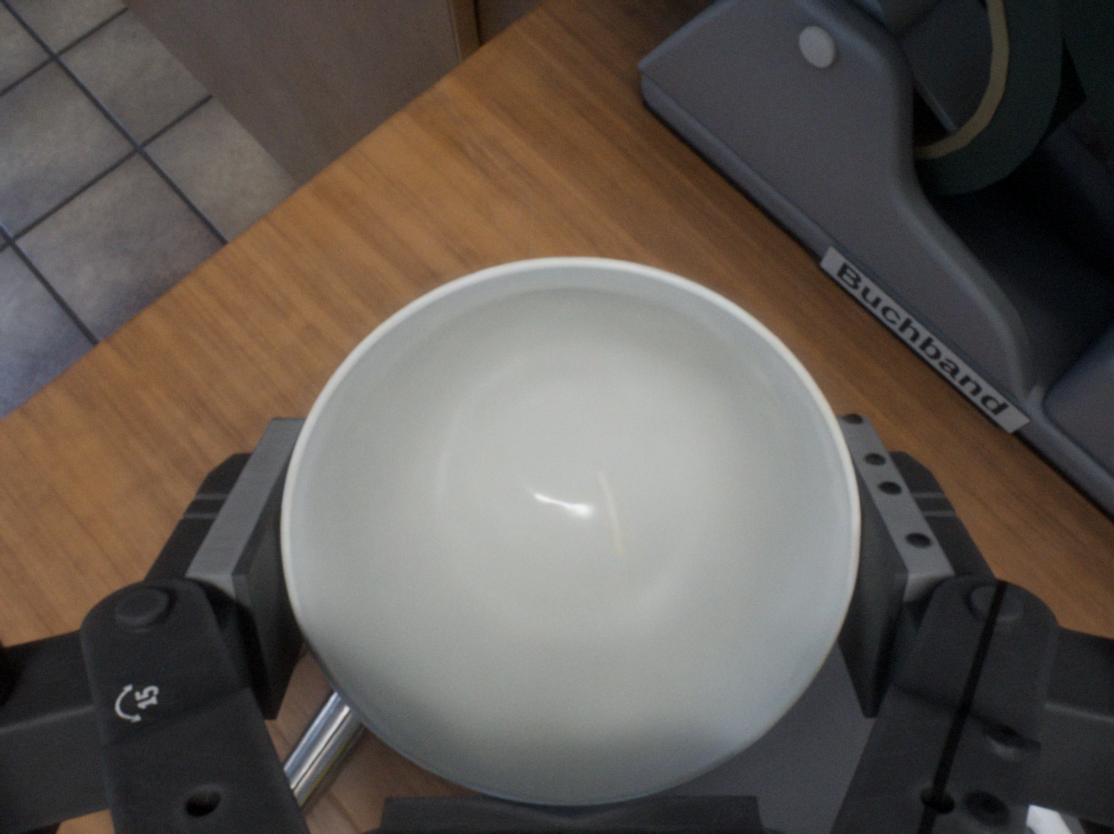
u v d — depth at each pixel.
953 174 0.223
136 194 1.250
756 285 0.277
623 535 0.158
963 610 0.095
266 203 1.246
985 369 0.247
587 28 0.306
